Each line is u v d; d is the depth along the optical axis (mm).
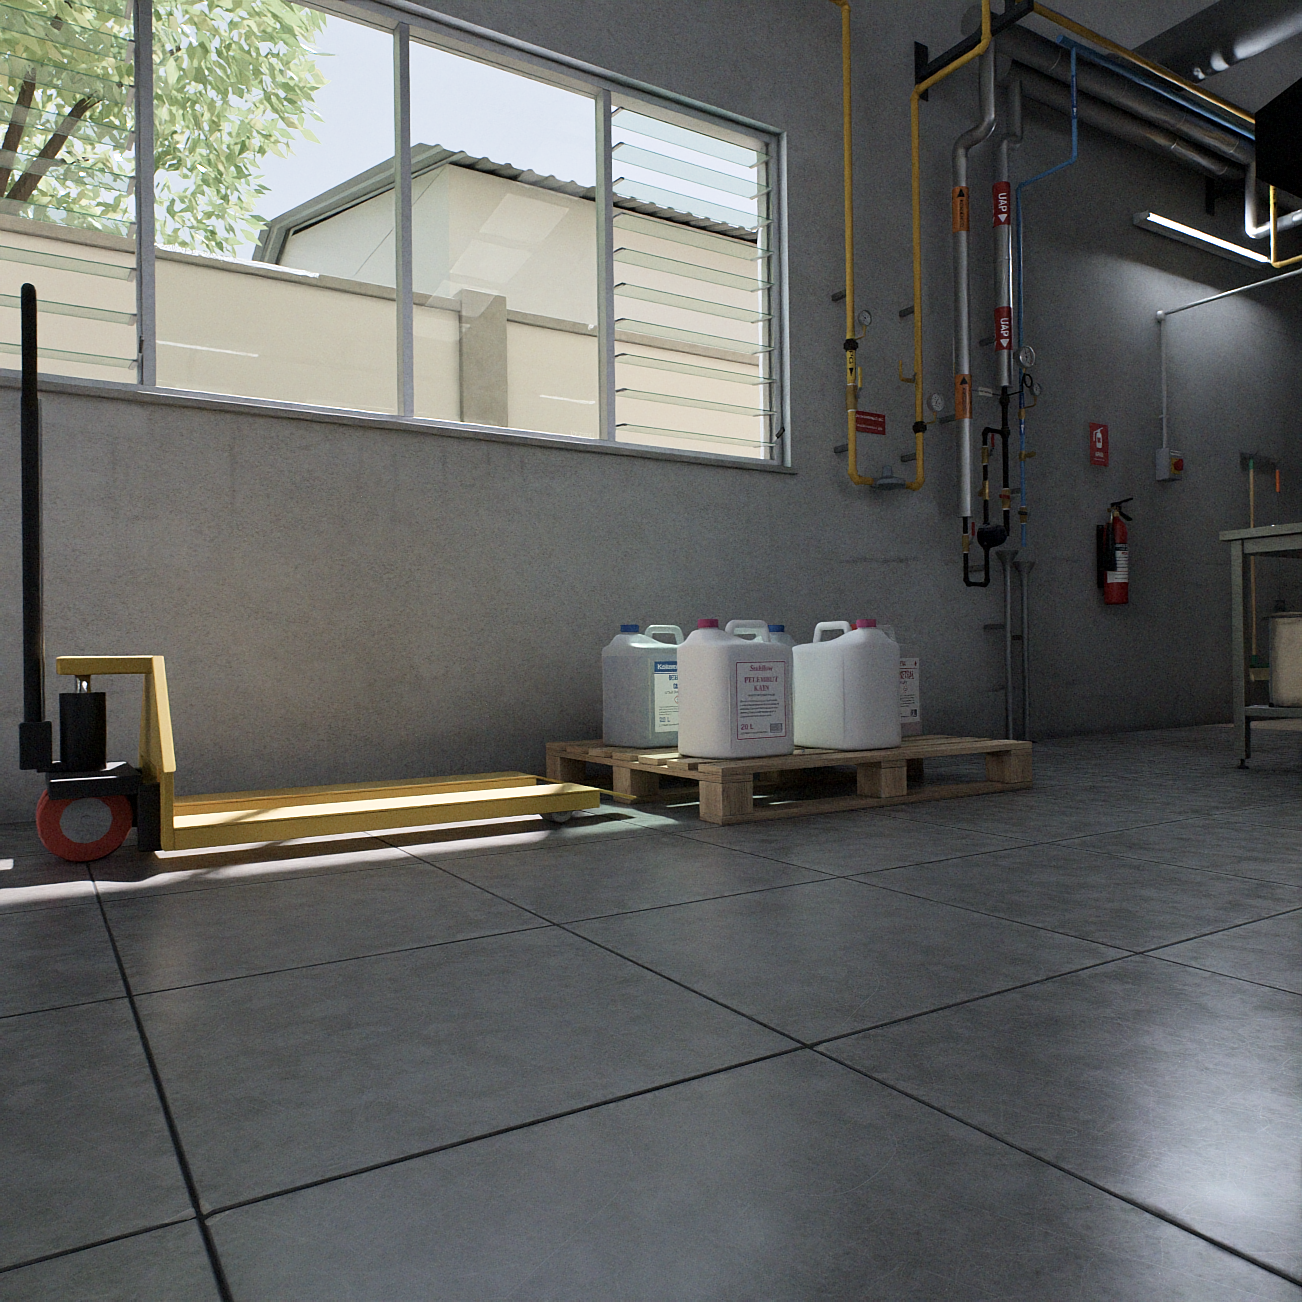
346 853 2209
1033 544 4974
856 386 4195
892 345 4478
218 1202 780
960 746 3015
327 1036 1124
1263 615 6105
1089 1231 725
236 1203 778
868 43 4422
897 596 4476
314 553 3142
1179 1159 827
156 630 2904
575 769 3313
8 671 2713
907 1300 650
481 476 3439
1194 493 5727
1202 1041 1076
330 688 3163
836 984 1279
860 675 2915
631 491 3754
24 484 2157
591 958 1405
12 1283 680
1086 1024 1130
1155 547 5520
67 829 2124
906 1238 719
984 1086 972
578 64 3684
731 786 2534
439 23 3431
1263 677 5986
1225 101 5011
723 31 4004
